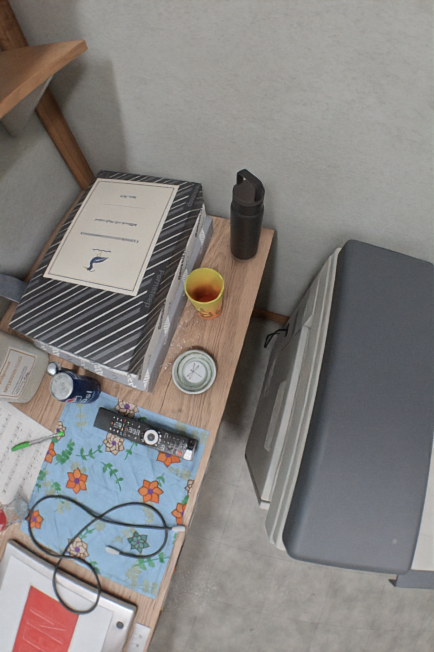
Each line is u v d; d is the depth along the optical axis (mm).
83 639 324
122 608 361
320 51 370
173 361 596
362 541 287
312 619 901
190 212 555
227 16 356
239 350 605
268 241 727
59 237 531
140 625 358
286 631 879
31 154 597
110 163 773
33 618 332
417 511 298
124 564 414
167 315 571
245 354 1490
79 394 473
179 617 918
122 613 356
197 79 476
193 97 515
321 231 786
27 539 421
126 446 517
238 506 1162
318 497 317
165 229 533
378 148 494
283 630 882
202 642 860
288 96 460
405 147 468
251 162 636
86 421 536
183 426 536
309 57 384
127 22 392
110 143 695
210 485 1207
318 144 535
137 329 447
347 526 297
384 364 392
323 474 329
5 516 380
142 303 466
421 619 841
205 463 506
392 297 439
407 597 906
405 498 307
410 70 344
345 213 689
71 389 452
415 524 290
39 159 627
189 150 654
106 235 529
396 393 372
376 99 409
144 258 504
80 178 788
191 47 418
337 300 458
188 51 427
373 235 725
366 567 272
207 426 537
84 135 687
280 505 404
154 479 490
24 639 308
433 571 305
